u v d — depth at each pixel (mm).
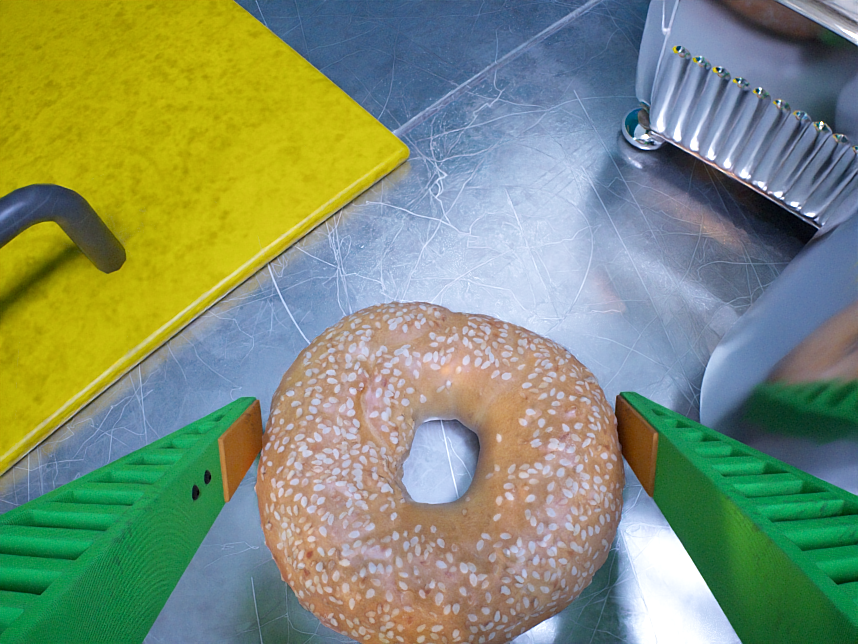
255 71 222
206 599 162
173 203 201
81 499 109
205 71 223
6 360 181
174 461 127
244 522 170
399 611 137
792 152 169
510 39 234
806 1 136
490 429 159
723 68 162
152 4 239
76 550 91
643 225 202
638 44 233
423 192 208
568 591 143
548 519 141
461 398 164
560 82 225
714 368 160
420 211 205
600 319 190
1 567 81
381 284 196
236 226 197
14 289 191
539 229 202
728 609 98
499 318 191
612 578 162
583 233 201
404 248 200
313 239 202
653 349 186
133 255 194
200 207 200
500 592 137
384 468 153
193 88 220
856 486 113
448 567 139
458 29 237
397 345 163
